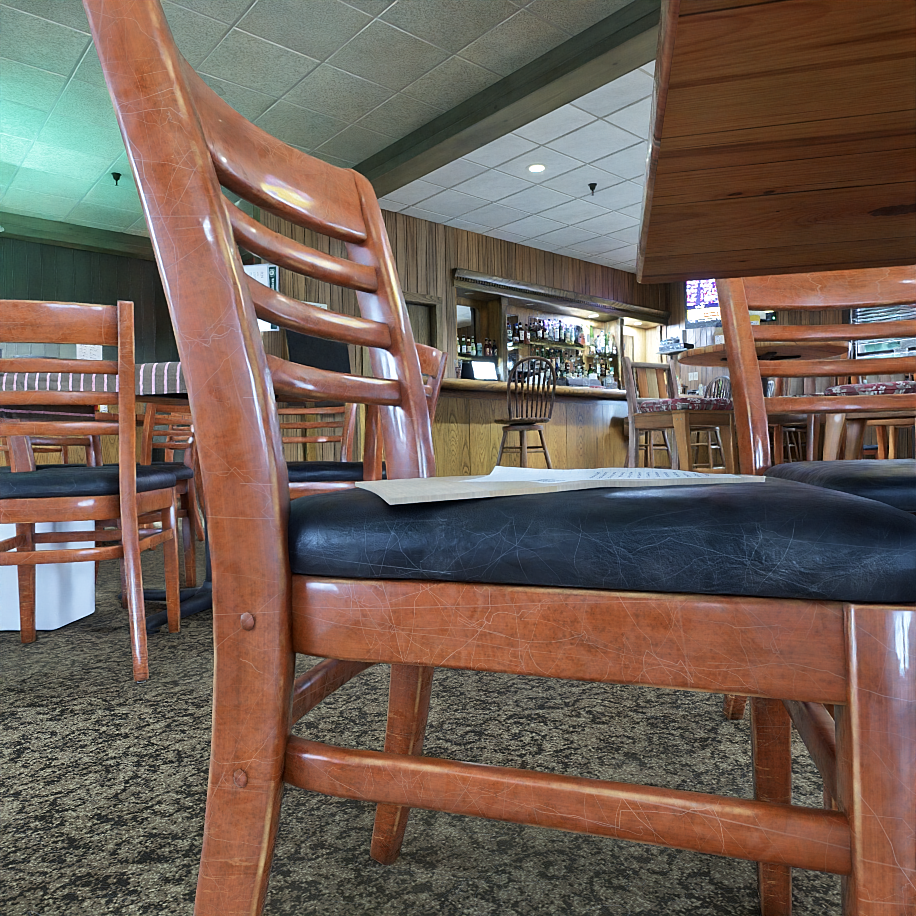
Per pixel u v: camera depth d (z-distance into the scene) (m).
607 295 9.857
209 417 0.463
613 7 4.066
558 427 6.851
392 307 0.809
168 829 0.947
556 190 6.936
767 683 0.377
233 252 0.472
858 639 0.355
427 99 5.081
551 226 8.036
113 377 1.883
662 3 0.376
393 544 0.448
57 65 4.543
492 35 4.316
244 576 0.466
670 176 0.544
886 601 0.354
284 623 0.469
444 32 4.275
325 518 0.471
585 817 0.412
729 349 1.265
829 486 0.838
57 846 0.911
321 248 6.856
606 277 9.842
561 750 1.169
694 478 0.501
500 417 6.329
